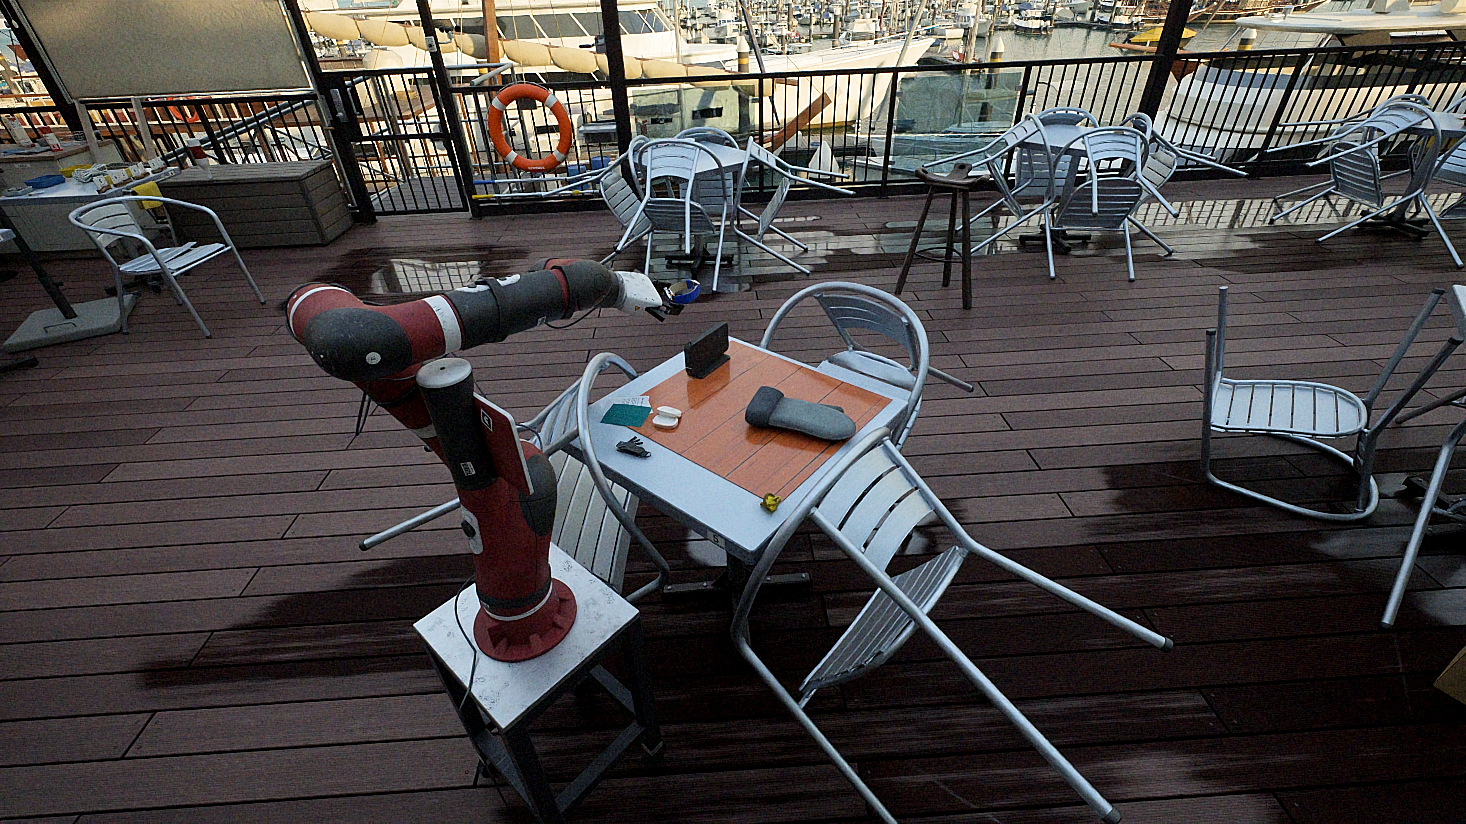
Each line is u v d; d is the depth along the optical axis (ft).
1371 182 14.159
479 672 4.007
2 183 15.528
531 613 4.041
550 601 4.172
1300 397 8.012
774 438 5.262
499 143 17.093
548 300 3.429
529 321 3.395
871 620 5.208
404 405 3.647
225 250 13.023
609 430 5.454
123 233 11.399
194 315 12.311
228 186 15.938
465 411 3.250
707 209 15.772
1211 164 13.529
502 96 16.461
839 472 4.303
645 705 4.887
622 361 5.998
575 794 4.629
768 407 5.330
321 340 2.793
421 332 2.985
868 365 7.057
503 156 17.317
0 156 15.331
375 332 2.852
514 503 3.714
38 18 15.423
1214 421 8.046
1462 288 7.127
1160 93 17.624
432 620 4.350
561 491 5.984
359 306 2.942
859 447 4.478
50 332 12.602
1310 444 8.605
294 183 15.974
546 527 3.812
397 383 3.562
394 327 2.902
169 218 16.488
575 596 4.477
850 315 6.622
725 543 4.404
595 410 5.717
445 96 16.707
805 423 5.180
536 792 4.190
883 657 4.259
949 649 3.991
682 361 6.393
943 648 4.013
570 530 5.793
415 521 5.419
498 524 3.669
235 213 16.318
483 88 16.673
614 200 14.090
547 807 4.355
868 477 4.543
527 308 3.344
